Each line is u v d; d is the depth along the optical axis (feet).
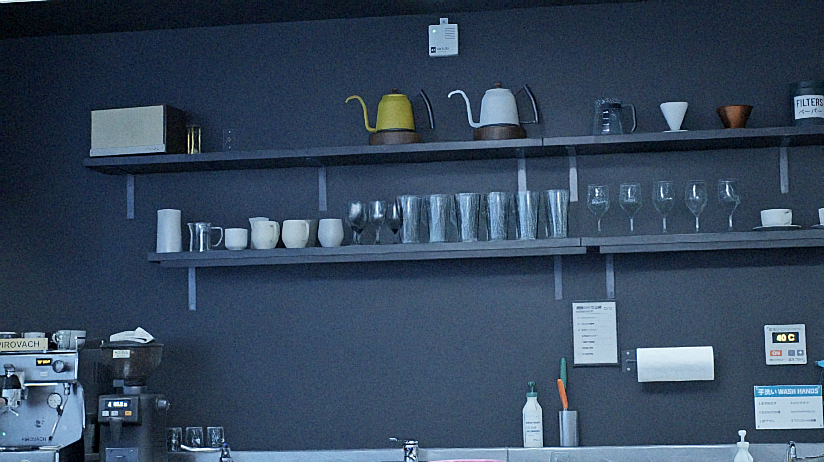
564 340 14.750
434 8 15.094
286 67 15.487
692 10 14.891
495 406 14.789
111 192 15.643
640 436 14.540
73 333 14.653
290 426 15.089
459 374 14.877
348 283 15.149
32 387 14.514
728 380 14.465
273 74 15.501
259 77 15.521
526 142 14.310
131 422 13.997
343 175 15.273
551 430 14.679
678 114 14.287
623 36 14.972
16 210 15.787
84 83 15.816
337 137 15.324
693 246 13.979
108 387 15.019
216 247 15.404
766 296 14.491
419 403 14.910
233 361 15.251
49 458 13.681
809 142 14.408
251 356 15.227
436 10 15.177
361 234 15.180
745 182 14.635
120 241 15.572
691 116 14.783
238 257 14.637
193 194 15.501
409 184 15.156
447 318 14.954
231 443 15.166
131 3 14.653
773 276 14.500
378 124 14.780
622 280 14.723
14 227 15.771
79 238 15.646
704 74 14.806
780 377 14.392
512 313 14.858
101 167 15.085
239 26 15.613
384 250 14.417
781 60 14.703
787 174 14.561
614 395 14.619
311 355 15.131
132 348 14.223
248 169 15.437
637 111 14.872
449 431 14.834
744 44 14.775
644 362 14.167
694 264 14.630
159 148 14.888
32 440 14.456
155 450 14.236
